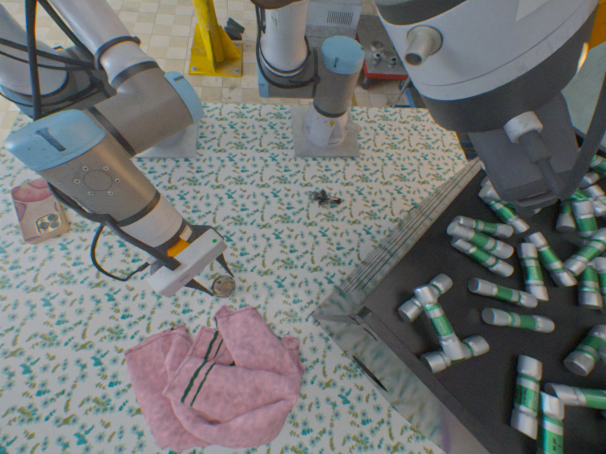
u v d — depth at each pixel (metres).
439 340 0.180
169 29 1.904
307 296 0.464
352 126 0.568
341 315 0.216
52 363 0.380
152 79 0.261
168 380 0.360
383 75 1.712
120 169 0.209
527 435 0.154
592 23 0.080
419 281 0.196
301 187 0.557
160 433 0.330
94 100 0.398
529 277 0.200
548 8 0.066
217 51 1.727
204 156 0.560
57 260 0.439
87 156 0.185
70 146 0.176
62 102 0.357
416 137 0.660
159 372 0.383
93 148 0.188
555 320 0.196
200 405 0.338
